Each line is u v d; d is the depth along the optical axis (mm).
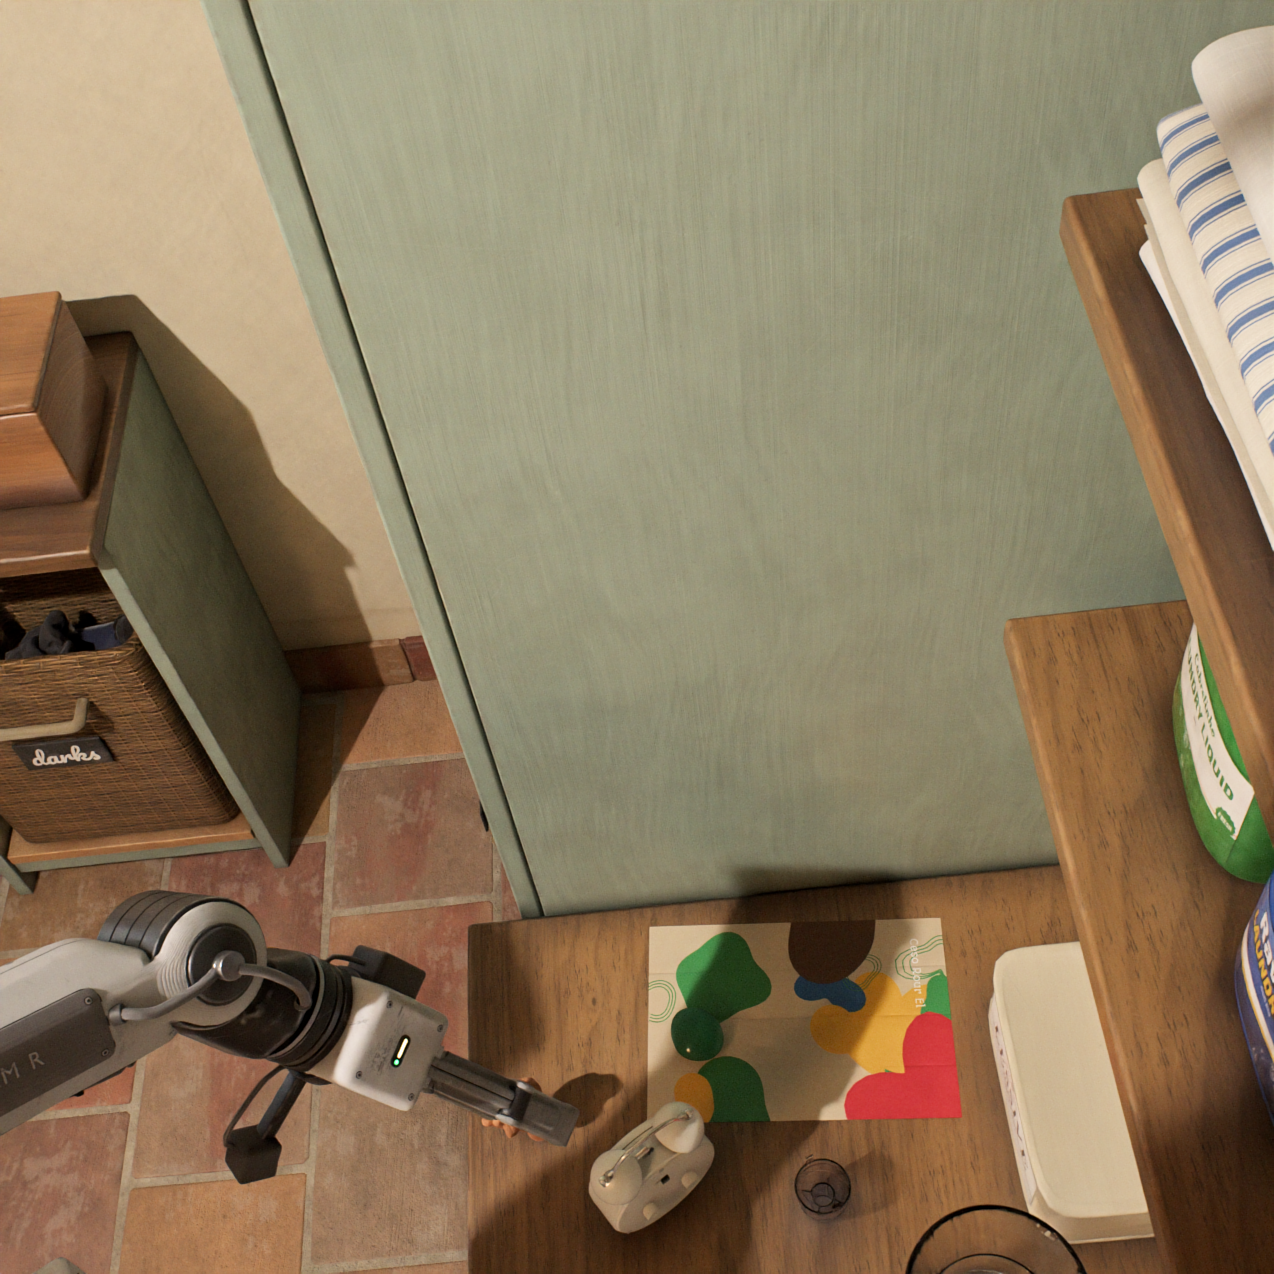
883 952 1291
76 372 1847
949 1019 1251
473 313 817
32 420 1729
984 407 894
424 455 898
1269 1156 775
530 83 713
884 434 906
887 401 886
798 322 835
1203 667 839
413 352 836
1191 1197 767
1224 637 575
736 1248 1164
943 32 705
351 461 2227
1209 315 592
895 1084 1224
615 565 985
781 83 720
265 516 2307
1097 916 859
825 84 722
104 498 1850
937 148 753
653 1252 1168
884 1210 1169
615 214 773
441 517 940
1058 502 963
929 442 914
